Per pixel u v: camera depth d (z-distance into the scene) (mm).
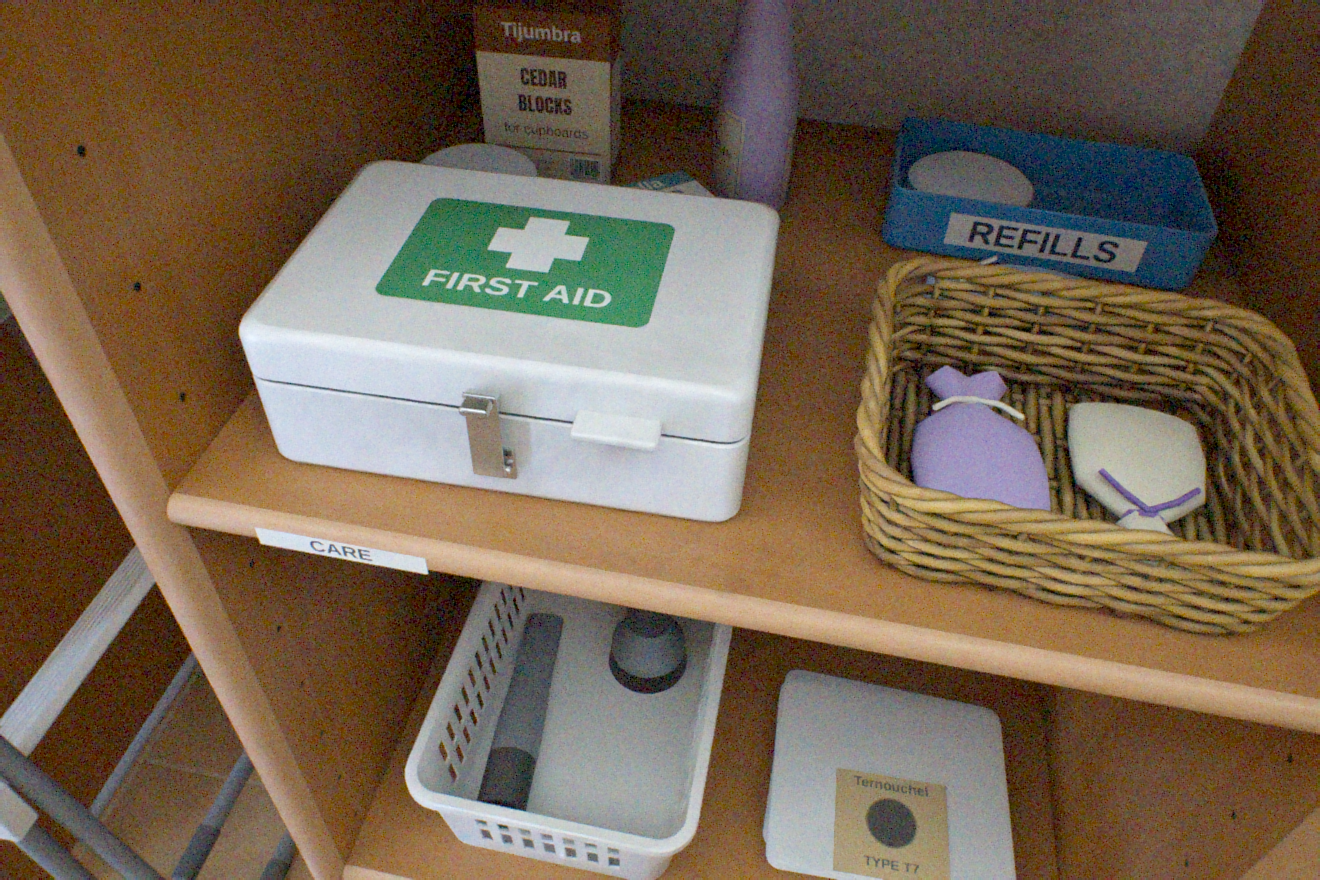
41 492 1047
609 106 651
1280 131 610
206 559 508
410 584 816
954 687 907
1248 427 481
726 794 823
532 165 659
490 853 781
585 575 443
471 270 465
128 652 1239
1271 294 587
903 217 628
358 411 449
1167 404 543
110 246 401
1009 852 767
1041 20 710
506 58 637
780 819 780
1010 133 683
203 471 480
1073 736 802
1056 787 823
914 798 794
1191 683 413
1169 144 753
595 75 637
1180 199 667
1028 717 887
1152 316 505
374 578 737
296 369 437
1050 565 410
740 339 434
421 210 503
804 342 572
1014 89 747
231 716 593
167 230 435
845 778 804
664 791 819
